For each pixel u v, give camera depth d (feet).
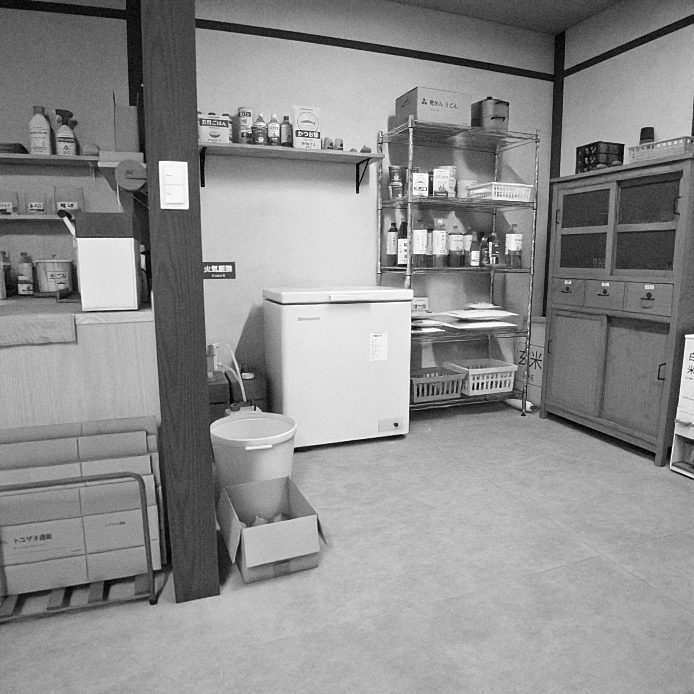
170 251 4.398
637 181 8.384
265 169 9.787
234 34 9.193
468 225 11.501
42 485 4.389
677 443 7.953
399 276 11.116
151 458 5.212
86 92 8.535
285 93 9.680
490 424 10.465
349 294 8.687
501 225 11.800
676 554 5.684
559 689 3.871
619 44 9.905
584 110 10.910
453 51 10.711
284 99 9.693
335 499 7.179
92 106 8.603
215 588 5.035
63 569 4.886
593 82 10.611
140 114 8.871
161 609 4.832
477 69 10.969
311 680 4.002
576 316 9.782
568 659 4.180
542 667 4.103
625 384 8.909
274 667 4.135
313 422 8.849
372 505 7.000
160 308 4.445
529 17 10.646
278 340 8.676
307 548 5.371
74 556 4.923
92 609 4.799
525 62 11.347
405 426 9.494
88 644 4.336
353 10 9.855
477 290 11.853
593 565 5.528
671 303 7.839
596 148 9.380
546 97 11.681
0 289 7.145
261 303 10.180
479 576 5.377
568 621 4.648
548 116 11.780
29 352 4.929
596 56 10.455
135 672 4.048
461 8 10.331
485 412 11.298
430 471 8.135
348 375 8.933
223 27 9.097
